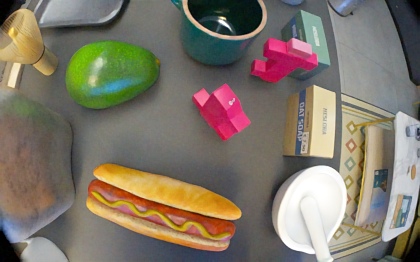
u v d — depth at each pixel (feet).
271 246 0.761
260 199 0.778
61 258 0.550
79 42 0.715
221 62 0.733
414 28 4.382
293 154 0.733
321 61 0.691
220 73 0.810
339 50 4.328
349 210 3.818
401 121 2.754
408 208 2.610
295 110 0.771
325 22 0.981
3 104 0.278
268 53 0.597
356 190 3.914
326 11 1.002
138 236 0.673
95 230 0.641
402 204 2.555
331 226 0.660
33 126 0.397
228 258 0.723
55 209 0.470
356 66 4.400
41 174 0.433
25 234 0.295
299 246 0.605
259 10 0.634
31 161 0.388
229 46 0.610
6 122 0.282
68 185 0.594
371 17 5.087
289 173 0.814
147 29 0.778
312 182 0.758
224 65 0.818
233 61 0.758
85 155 0.674
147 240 0.677
